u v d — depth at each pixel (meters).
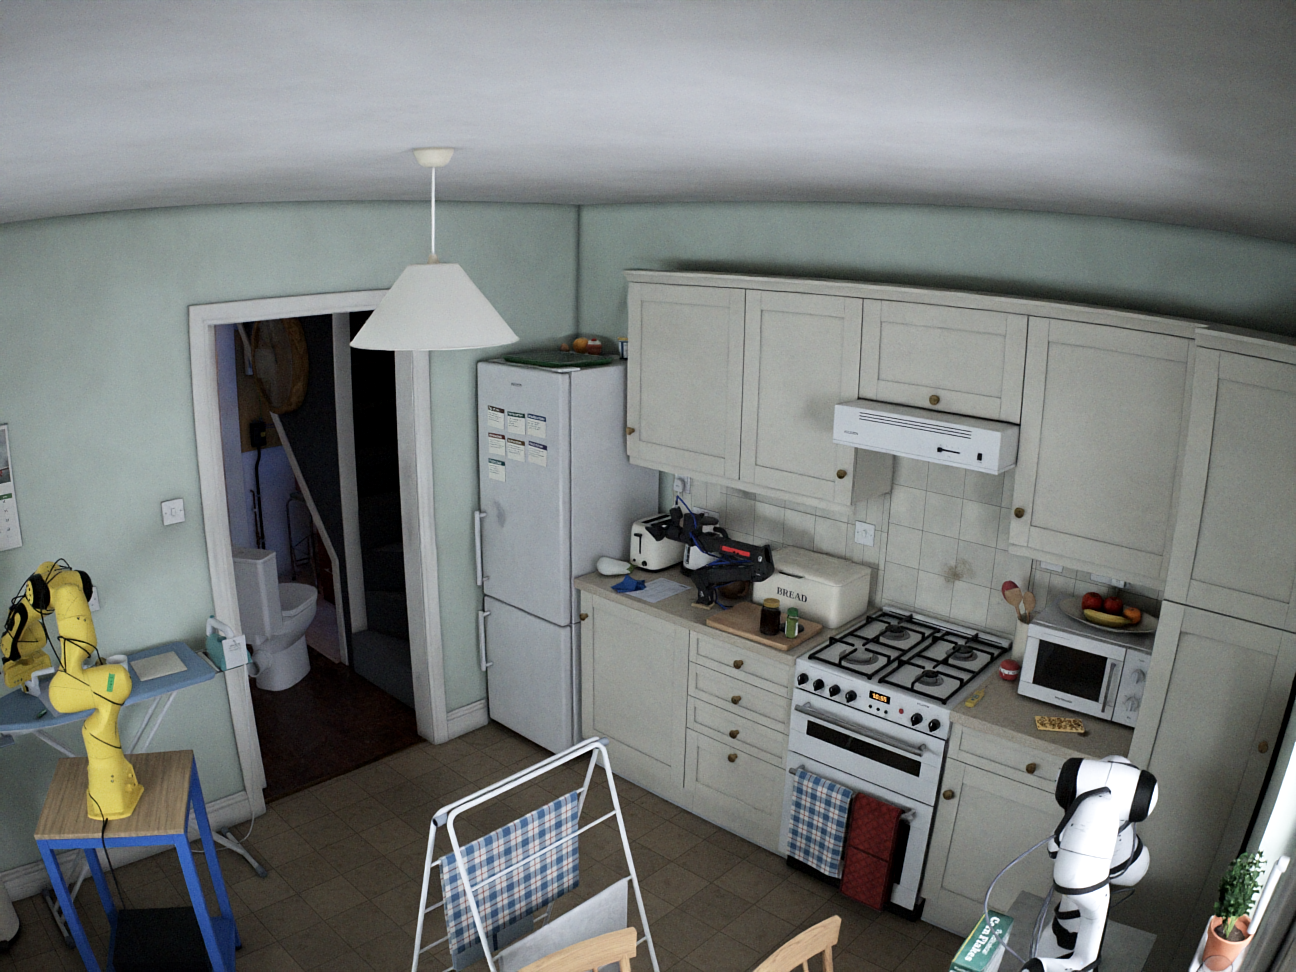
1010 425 2.771
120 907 2.888
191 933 2.516
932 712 2.836
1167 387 2.418
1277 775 1.650
